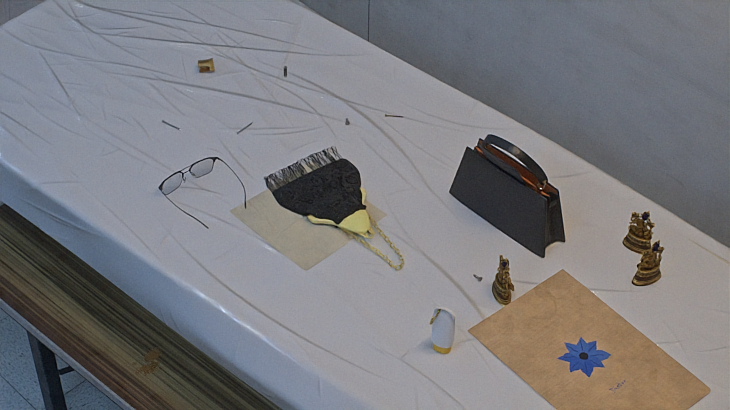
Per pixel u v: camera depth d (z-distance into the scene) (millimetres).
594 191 2878
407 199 2853
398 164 2924
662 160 3348
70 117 3010
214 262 2719
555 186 2888
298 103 3055
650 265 2669
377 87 3095
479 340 2592
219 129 2990
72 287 3075
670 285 2699
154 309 2764
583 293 2678
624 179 3480
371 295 2669
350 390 2481
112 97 3058
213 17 3266
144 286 2742
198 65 3104
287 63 3150
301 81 3105
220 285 2670
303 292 2671
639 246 2745
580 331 2612
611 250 2763
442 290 2680
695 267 2732
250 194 2854
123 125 2995
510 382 2527
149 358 2938
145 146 2950
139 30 3228
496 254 2750
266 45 3194
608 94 3368
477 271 2717
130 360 2935
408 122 3017
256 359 2580
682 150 3281
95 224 2768
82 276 3099
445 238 2778
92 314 3022
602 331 2614
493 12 3517
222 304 2629
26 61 3141
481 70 3666
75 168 2892
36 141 2943
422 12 3719
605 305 2658
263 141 2966
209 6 3295
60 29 3222
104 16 3263
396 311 2642
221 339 2625
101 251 2805
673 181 3356
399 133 2992
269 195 2851
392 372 2538
